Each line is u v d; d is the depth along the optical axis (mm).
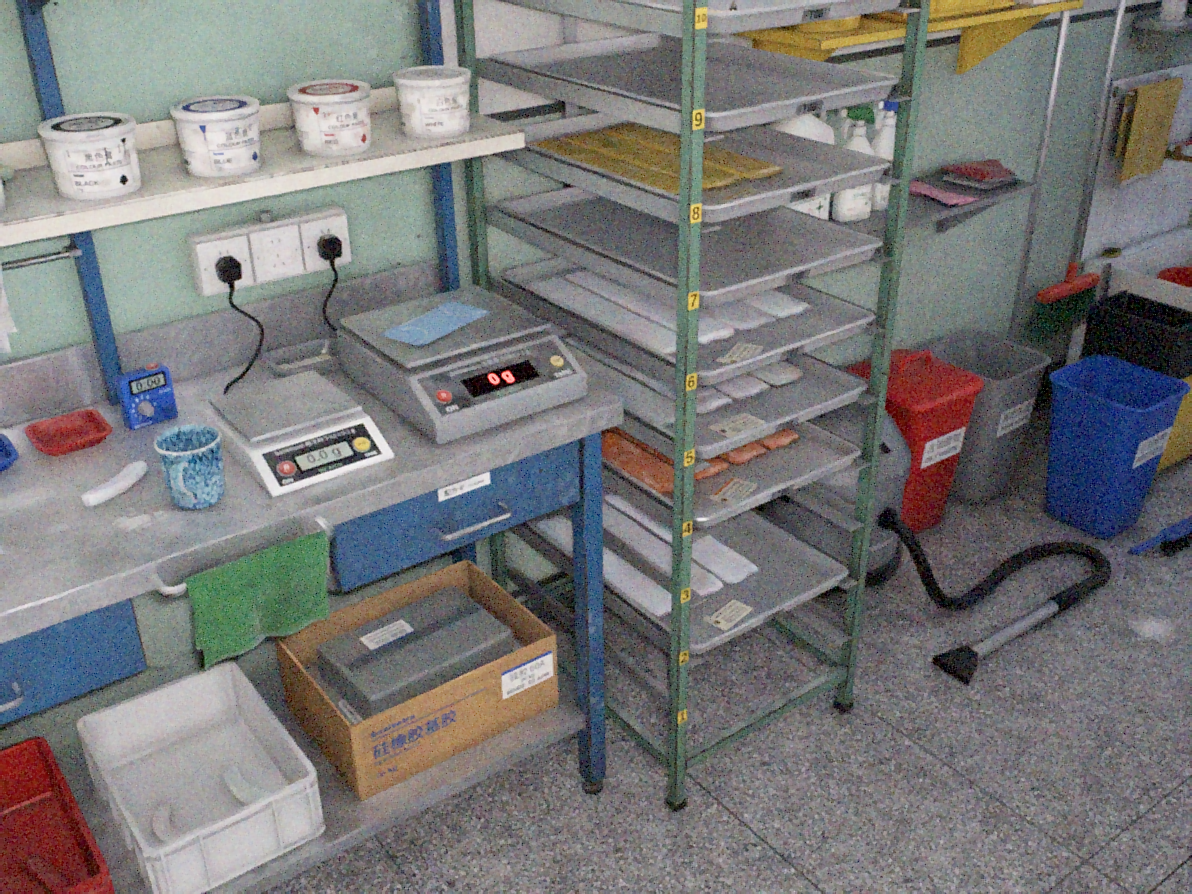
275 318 2070
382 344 1871
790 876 2136
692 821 2254
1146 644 2715
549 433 1852
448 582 2381
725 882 2125
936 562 3018
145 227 1895
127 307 1925
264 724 2074
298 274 2050
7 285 1803
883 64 2787
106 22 1750
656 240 2128
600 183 1917
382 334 1903
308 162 1751
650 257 2047
